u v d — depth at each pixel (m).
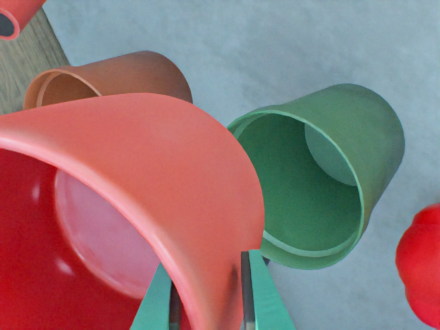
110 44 0.573
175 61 0.543
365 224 0.402
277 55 0.491
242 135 0.441
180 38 0.532
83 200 0.271
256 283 0.174
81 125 0.184
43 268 0.266
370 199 0.399
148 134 0.199
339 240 0.434
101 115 0.199
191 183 0.191
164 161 0.189
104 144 0.177
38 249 0.267
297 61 0.484
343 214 0.463
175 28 0.531
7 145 0.165
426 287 0.409
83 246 0.277
